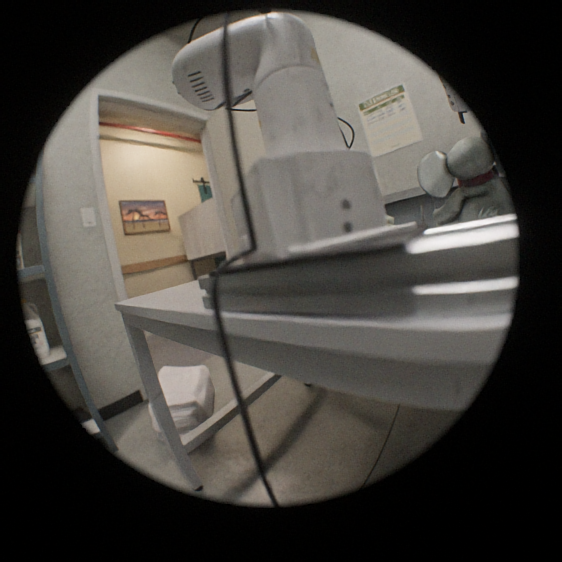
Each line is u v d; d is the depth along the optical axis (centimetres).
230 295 23.1
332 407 93.8
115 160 276.4
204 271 360.3
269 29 18.3
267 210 15.3
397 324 11.5
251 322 19.5
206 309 26.3
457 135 104.2
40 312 94.6
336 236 15.9
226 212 197.5
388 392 13.2
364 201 17.0
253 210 17.8
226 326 22.2
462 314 10.2
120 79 137.3
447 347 9.8
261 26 18.4
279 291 19.2
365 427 77.7
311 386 113.0
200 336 28.6
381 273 12.7
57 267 104.5
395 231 17.7
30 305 79.4
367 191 17.3
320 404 97.7
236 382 12.8
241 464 72.3
